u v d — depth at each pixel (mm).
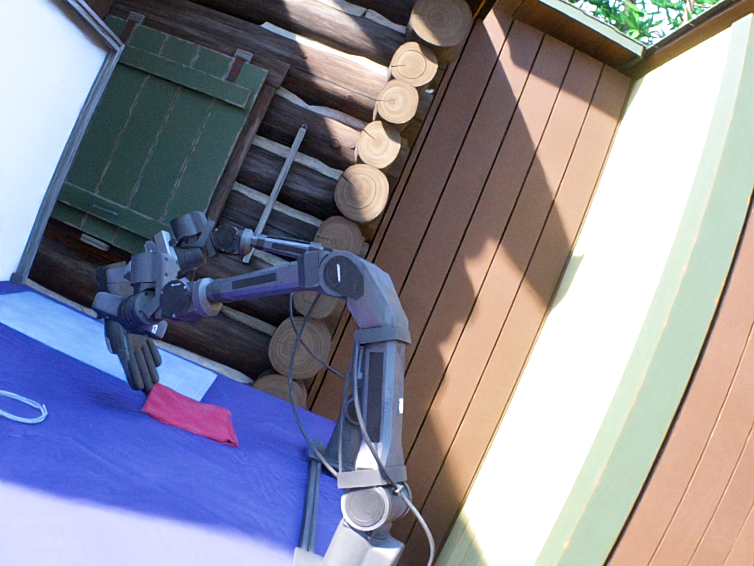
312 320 2225
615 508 1602
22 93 1436
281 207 2396
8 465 773
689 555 1642
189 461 1110
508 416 2500
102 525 753
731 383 1631
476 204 2508
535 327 2522
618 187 2304
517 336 2519
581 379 1998
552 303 2521
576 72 2486
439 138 2469
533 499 1962
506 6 2546
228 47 2278
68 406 1090
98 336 1660
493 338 2514
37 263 2297
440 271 2491
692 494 1632
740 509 1646
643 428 1596
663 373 1592
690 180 1753
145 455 1045
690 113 1888
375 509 782
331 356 2483
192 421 1320
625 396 1646
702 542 1643
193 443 1210
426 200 2477
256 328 2395
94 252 2337
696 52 1967
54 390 1131
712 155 1628
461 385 2515
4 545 596
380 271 879
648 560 1634
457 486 2533
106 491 850
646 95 2328
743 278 1613
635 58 2406
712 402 1623
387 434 812
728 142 1577
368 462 798
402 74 2199
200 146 2259
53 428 967
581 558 1603
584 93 2491
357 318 839
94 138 2235
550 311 2522
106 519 773
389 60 2369
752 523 1652
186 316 971
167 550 771
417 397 2508
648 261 1852
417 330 2496
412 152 2465
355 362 802
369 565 794
